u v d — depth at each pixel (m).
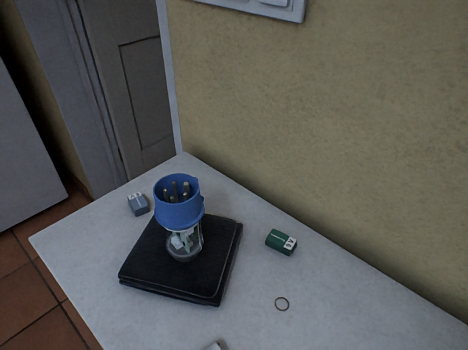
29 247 1.520
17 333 1.214
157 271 0.437
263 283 0.453
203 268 0.441
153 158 1.820
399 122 0.364
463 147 0.332
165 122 1.777
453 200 0.365
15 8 1.116
